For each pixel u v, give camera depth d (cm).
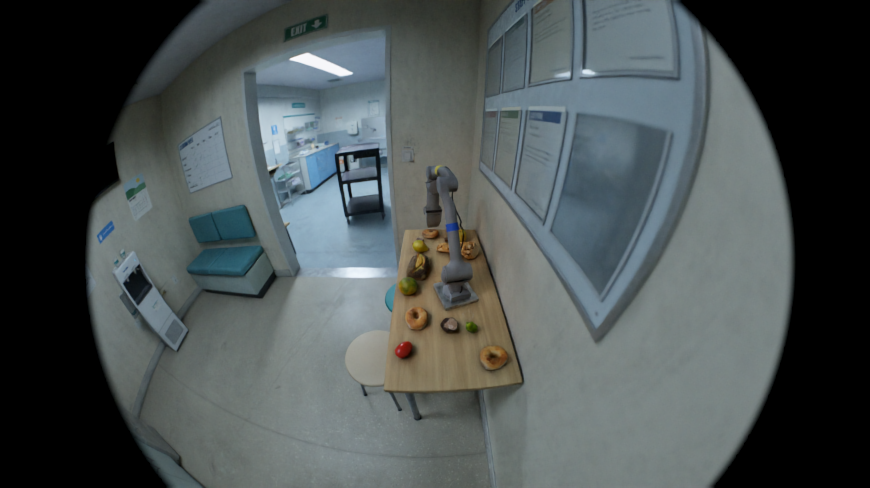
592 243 33.5
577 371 36.2
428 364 65.6
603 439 22.7
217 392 85.7
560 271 44.6
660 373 16.4
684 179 12.9
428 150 138.0
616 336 27.0
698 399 8.7
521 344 67.3
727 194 7.5
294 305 169.9
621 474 14.7
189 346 104.3
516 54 48.7
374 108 468.2
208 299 156.3
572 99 31.3
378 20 74.9
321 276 203.9
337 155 226.8
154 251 87.9
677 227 16.0
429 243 122.5
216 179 122.0
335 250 241.4
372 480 72.3
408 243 121.9
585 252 35.7
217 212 136.2
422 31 83.7
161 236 97.6
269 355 125.7
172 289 114.4
